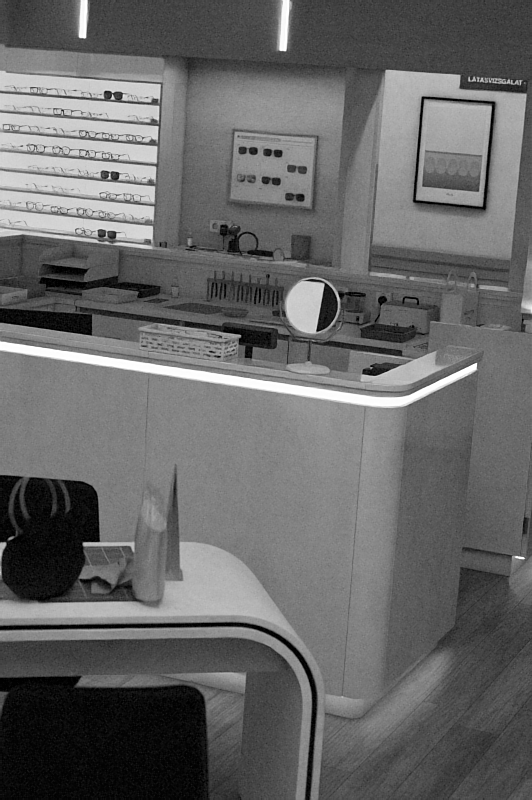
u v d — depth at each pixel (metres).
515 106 10.690
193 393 5.316
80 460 5.527
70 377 5.491
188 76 10.162
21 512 4.733
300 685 4.061
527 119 8.959
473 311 7.470
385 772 4.949
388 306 7.482
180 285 8.125
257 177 10.068
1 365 5.593
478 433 6.901
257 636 4.007
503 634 6.246
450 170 10.919
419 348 7.069
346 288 7.733
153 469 5.419
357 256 9.778
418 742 5.187
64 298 7.801
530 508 6.896
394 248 11.155
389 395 5.066
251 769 4.589
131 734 3.253
